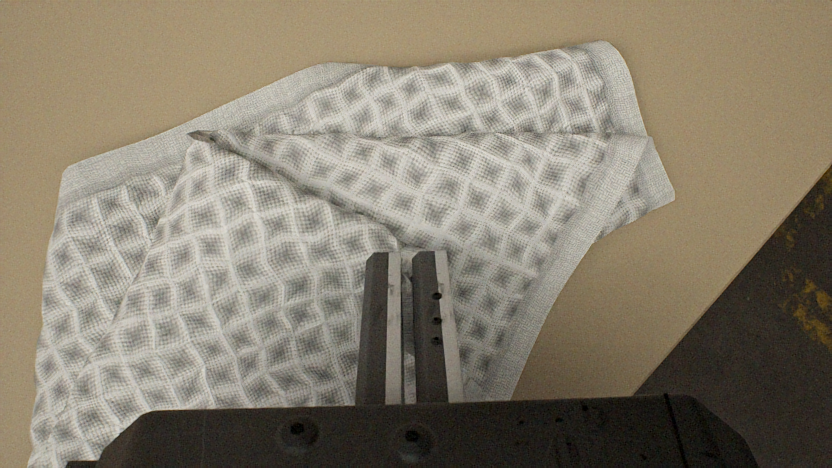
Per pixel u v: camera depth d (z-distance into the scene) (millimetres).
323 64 189
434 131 183
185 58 191
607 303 194
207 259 160
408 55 196
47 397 172
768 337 969
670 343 194
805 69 206
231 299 161
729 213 199
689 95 202
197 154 166
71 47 188
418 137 176
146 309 160
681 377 953
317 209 162
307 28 194
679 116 201
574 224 177
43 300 171
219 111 187
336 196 176
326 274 163
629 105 192
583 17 201
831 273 986
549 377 191
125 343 159
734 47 204
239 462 92
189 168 167
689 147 200
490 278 181
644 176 191
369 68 182
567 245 179
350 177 174
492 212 175
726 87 203
